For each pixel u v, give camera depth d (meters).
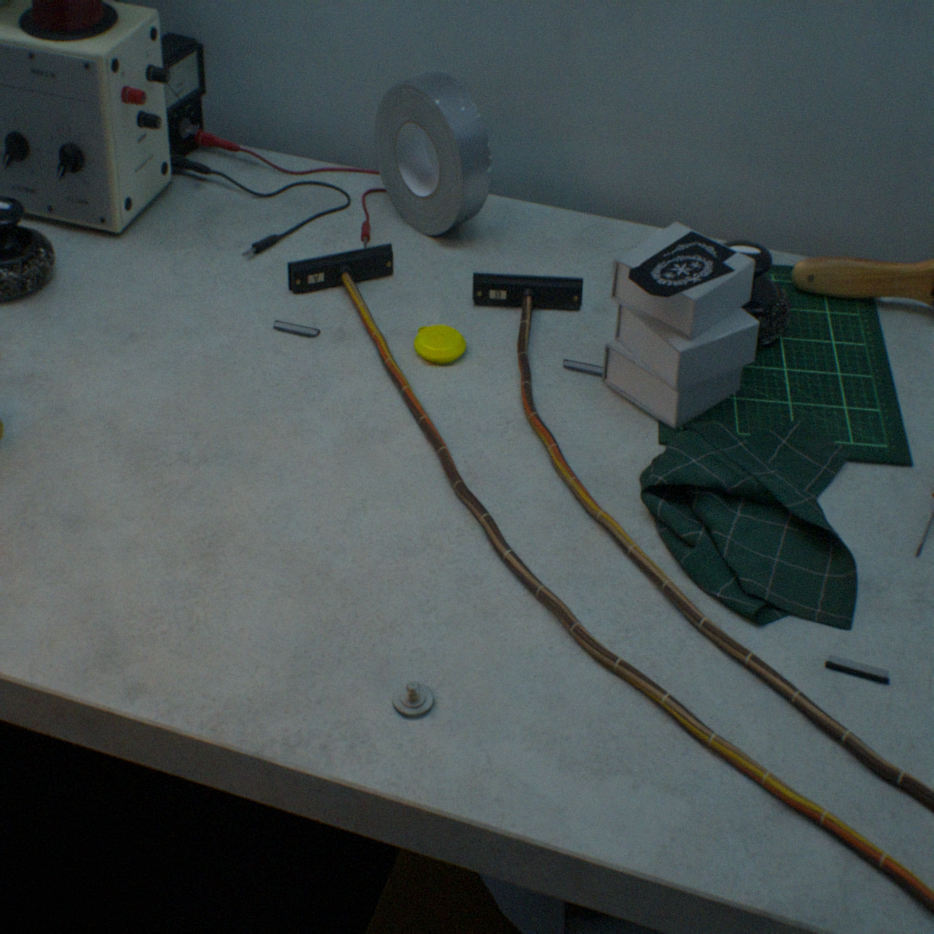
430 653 1.103
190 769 1.054
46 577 1.157
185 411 1.328
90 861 2.155
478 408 1.342
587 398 1.358
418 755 1.027
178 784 2.267
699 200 1.615
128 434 1.300
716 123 1.570
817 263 1.480
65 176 1.539
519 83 1.622
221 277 1.505
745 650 1.098
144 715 1.050
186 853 2.169
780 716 1.063
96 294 1.474
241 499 1.235
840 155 1.542
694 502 1.235
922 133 1.504
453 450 1.293
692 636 1.124
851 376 1.388
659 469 1.237
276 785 1.032
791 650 1.115
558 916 1.220
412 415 1.331
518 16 1.588
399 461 1.280
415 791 1.003
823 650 1.116
